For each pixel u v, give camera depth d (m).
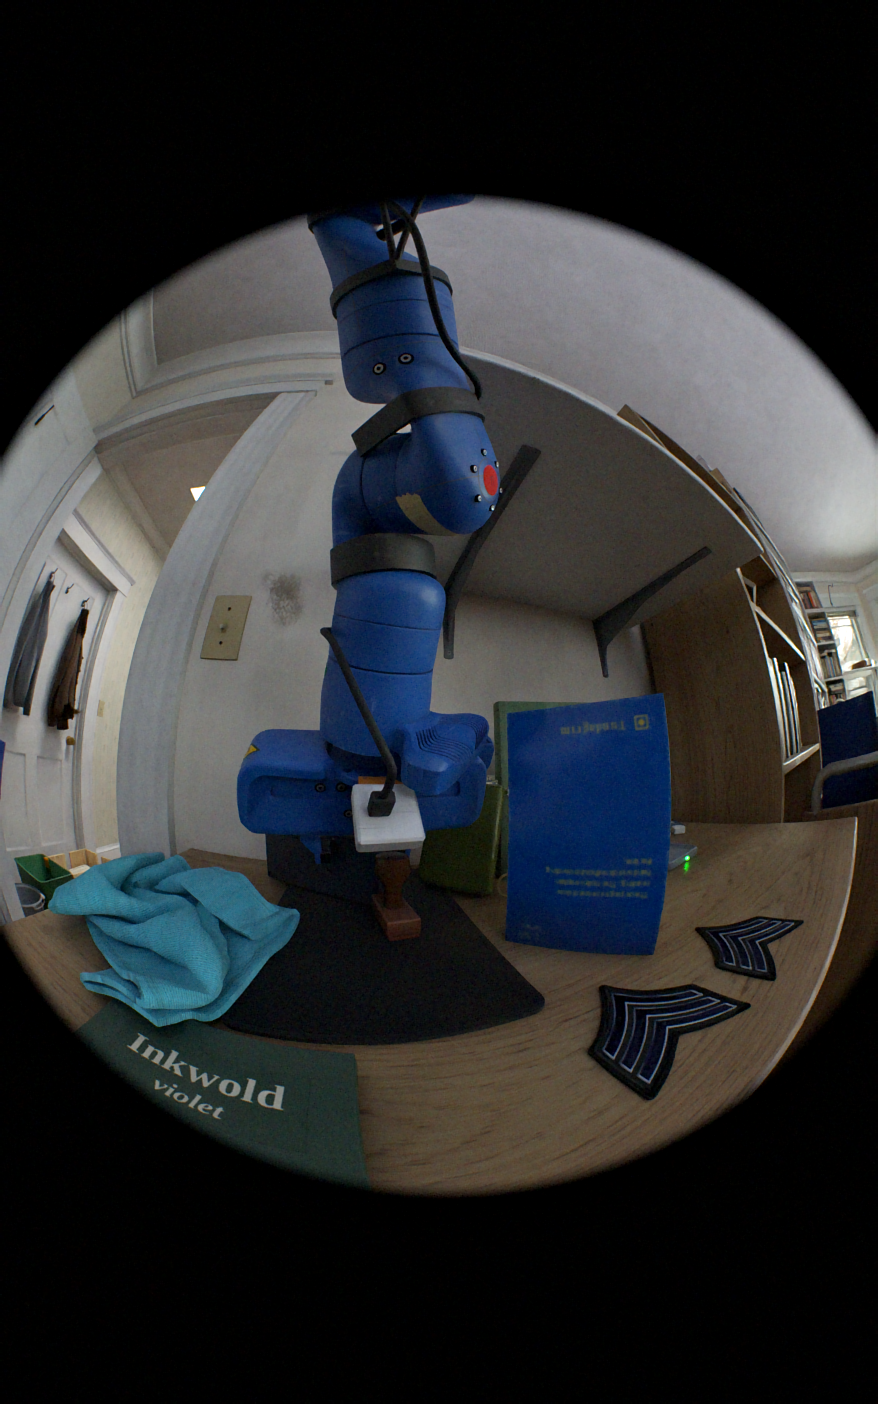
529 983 0.120
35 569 0.277
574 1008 0.092
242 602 0.415
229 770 0.363
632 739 0.167
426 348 0.085
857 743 0.186
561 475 0.270
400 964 0.145
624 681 0.600
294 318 0.454
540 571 0.458
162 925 0.080
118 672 1.423
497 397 0.184
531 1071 0.053
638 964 0.115
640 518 0.311
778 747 0.300
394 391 0.100
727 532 0.282
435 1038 0.080
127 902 0.082
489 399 0.187
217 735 0.368
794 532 1.176
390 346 0.081
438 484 0.128
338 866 0.244
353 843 0.246
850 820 0.116
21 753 0.443
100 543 0.922
